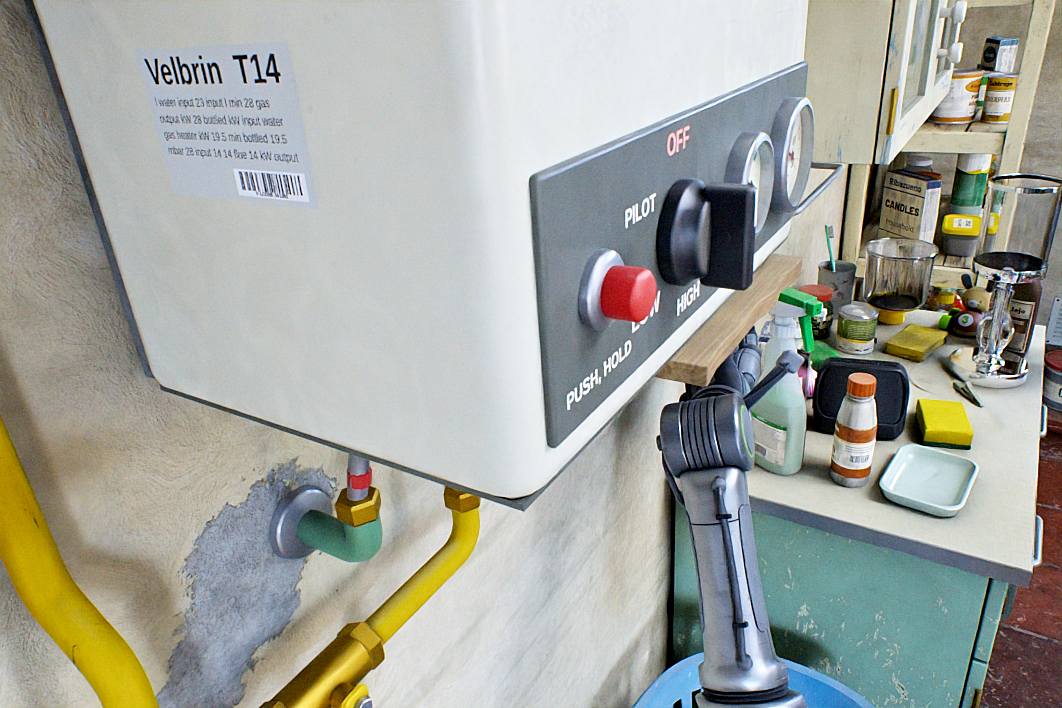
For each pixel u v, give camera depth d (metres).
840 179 1.861
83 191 0.354
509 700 0.824
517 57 0.219
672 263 0.319
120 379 0.385
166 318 0.353
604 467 0.934
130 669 0.343
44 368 0.353
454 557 0.556
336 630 0.562
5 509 0.323
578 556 0.914
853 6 0.838
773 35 0.419
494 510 0.727
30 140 0.331
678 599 1.232
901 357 1.395
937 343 1.414
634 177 0.290
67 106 0.334
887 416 1.144
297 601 0.522
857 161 0.898
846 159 0.904
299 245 0.280
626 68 0.277
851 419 1.020
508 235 0.236
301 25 0.238
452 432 0.276
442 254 0.244
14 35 0.320
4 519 0.325
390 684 0.631
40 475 0.360
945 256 1.979
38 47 0.328
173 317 0.349
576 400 0.280
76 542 0.381
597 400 0.297
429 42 0.215
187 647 0.450
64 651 0.341
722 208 0.316
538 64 0.228
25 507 0.329
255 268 0.301
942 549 0.940
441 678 0.698
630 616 1.111
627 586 1.078
